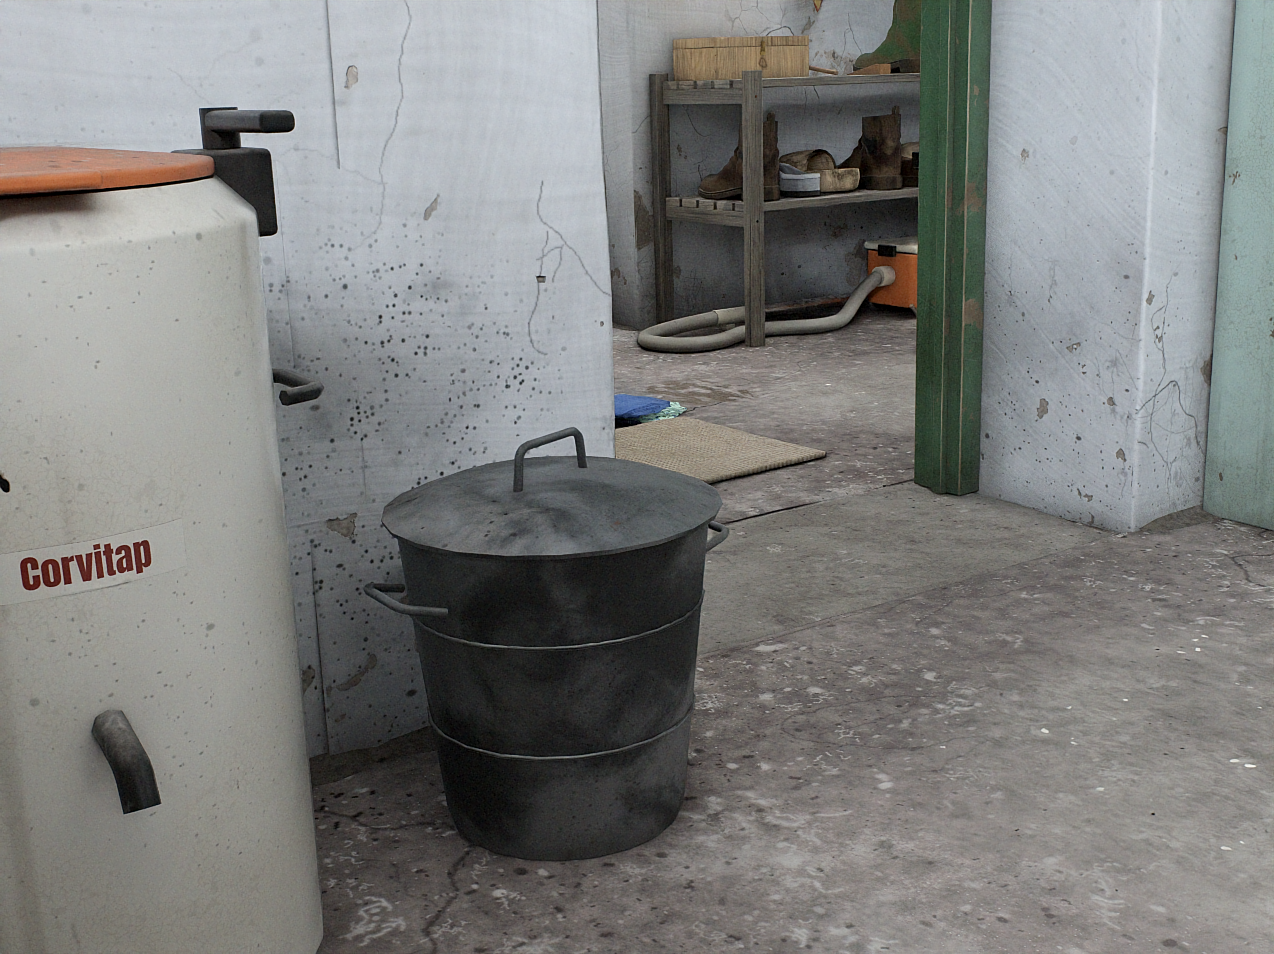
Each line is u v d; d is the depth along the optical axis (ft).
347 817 4.536
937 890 4.035
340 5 4.416
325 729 4.857
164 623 3.036
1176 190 6.714
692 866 4.193
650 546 3.986
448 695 4.189
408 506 4.242
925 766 4.740
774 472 8.273
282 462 4.584
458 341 4.841
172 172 3.042
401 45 4.544
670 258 12.862
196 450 3.048
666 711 4.230
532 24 4.782
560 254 4.992
